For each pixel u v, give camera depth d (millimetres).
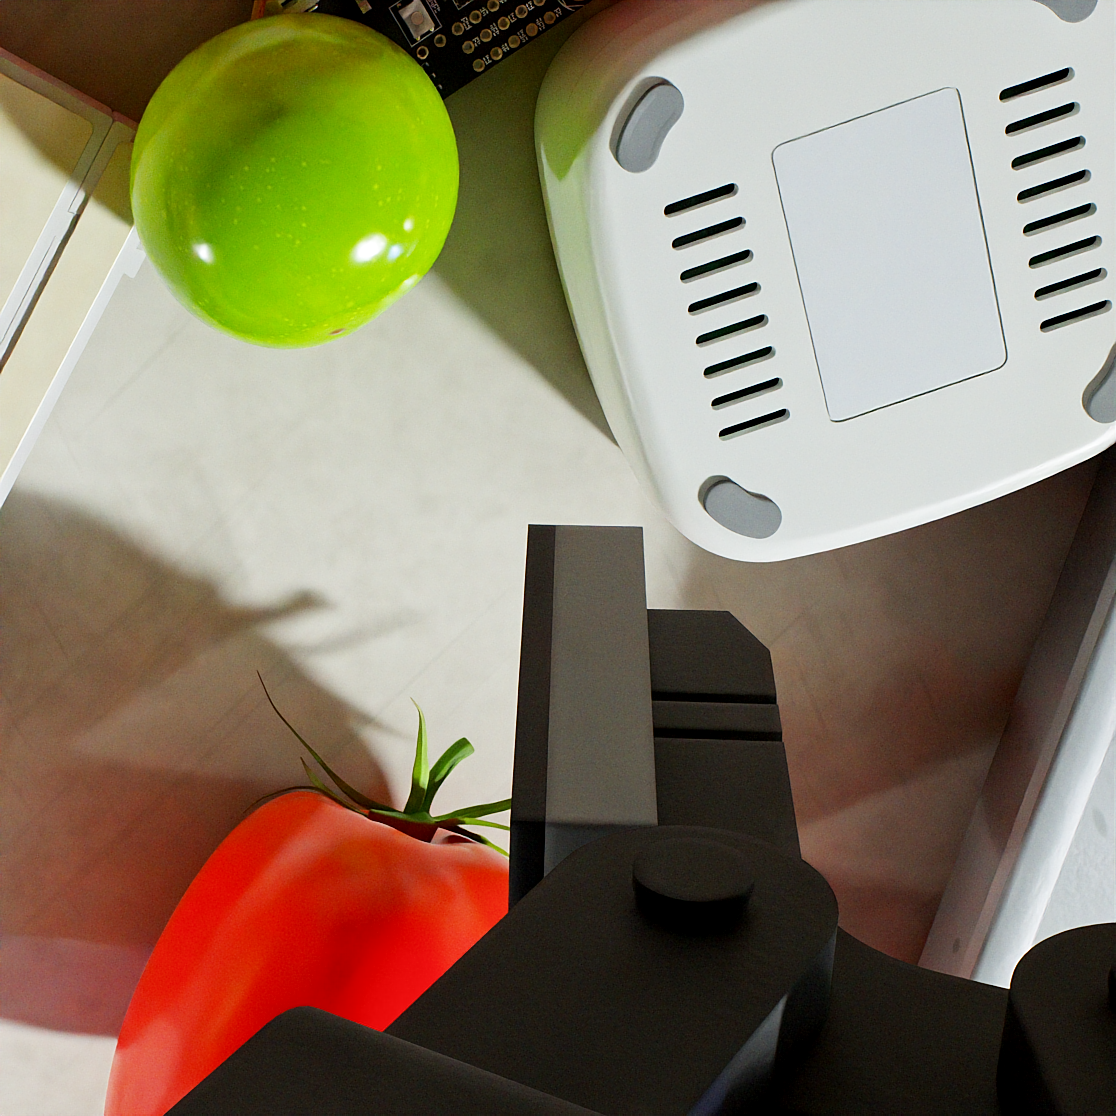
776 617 316
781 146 258
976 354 270
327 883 284
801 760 326
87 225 278
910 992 96
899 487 276
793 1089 91
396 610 311
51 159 274
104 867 323
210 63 251
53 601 306
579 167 259
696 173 259
